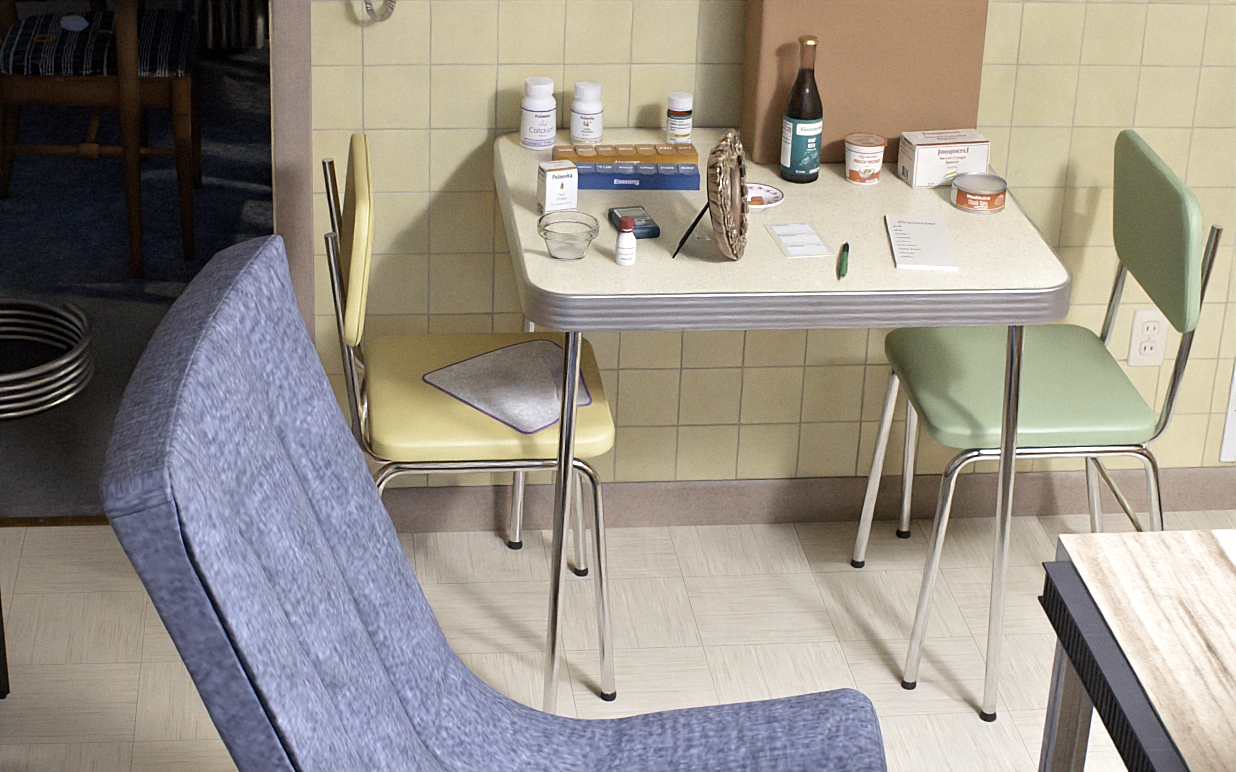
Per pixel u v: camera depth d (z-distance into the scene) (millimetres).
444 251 4056
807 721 3062
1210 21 4037
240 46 6803
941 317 3414
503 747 3037
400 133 3958
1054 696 2559
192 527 2345
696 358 4196
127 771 3565
